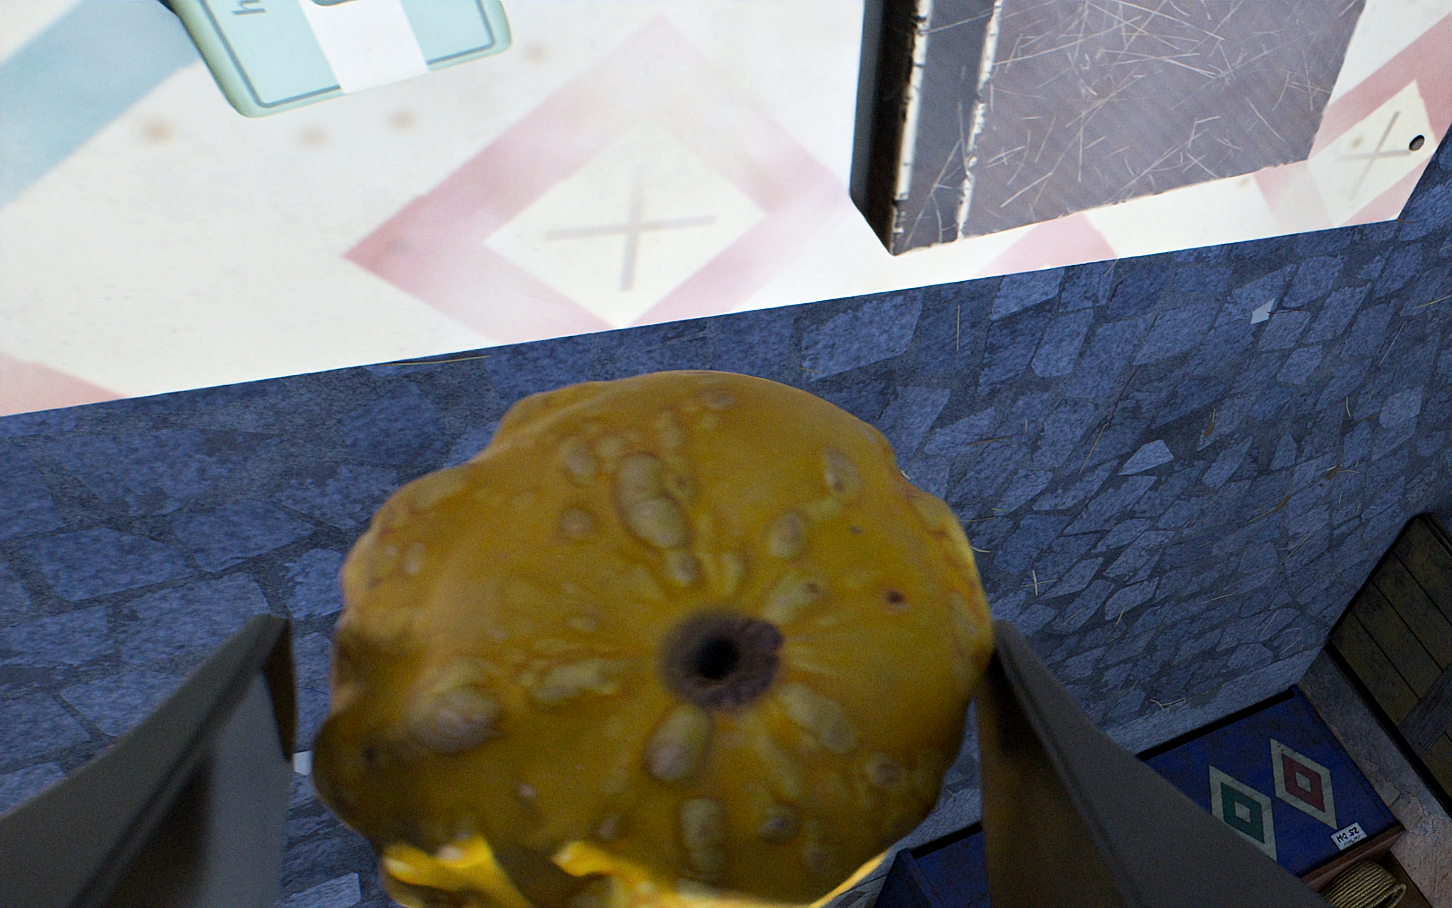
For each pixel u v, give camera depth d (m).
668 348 1.550
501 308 0.388
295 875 1.869
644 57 0.356
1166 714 3.378
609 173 0.376
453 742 0.135
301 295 0.350
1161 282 2.008
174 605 1.420
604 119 0.363
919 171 0.416
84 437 1.230
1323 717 3.756
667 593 0.139
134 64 0.290
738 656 0.140
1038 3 0.395
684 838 0.138
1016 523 2.283
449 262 0.368
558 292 0.395
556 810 0.137
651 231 0.398
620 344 1.505
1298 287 2.240
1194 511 2.631
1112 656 2.920
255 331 0.350
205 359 0.348
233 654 0.138
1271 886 0.134
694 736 0.136
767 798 0.140
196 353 0.346
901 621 0.147
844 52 0.391
